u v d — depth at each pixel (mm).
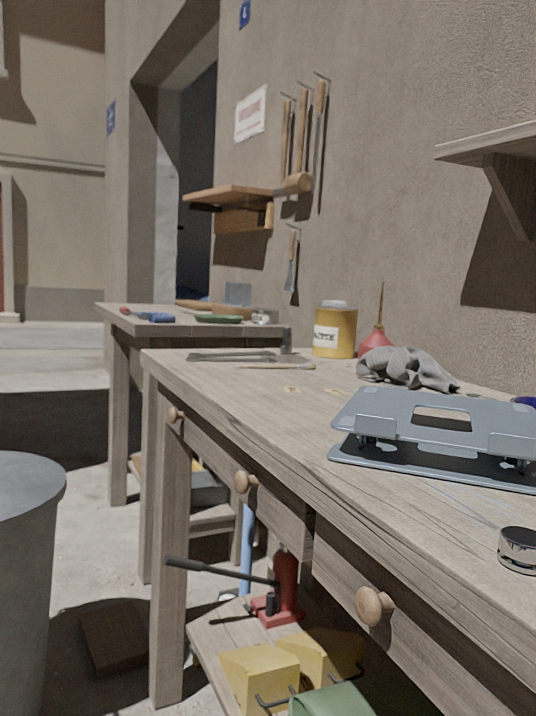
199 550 2070
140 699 1363
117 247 4718
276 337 1824
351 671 1160
